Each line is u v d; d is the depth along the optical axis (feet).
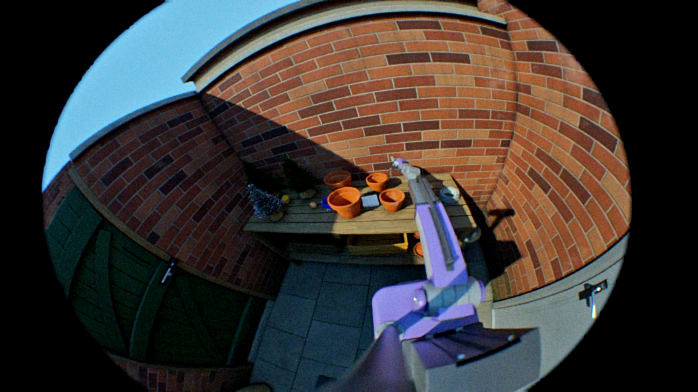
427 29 0.979
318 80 2.162
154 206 1.860
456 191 2.516
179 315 1.725
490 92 1.535
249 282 3.732
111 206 1.037
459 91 1.774
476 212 4.026
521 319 1.166
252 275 3.899
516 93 1.266
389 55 1.591
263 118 2.911
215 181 3.233
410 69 1.722
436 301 0.904
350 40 1.456
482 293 0.823
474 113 1.997
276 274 4.828
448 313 0.809
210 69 2.216
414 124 2.551
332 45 1.569
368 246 3.738
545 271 1.135
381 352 0.330
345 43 1.516
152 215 1.807
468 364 0.272
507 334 0.356
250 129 3.166
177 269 2.154
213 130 3.050
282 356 2.765
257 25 1.285
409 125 2.592
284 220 3.454
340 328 3.344
